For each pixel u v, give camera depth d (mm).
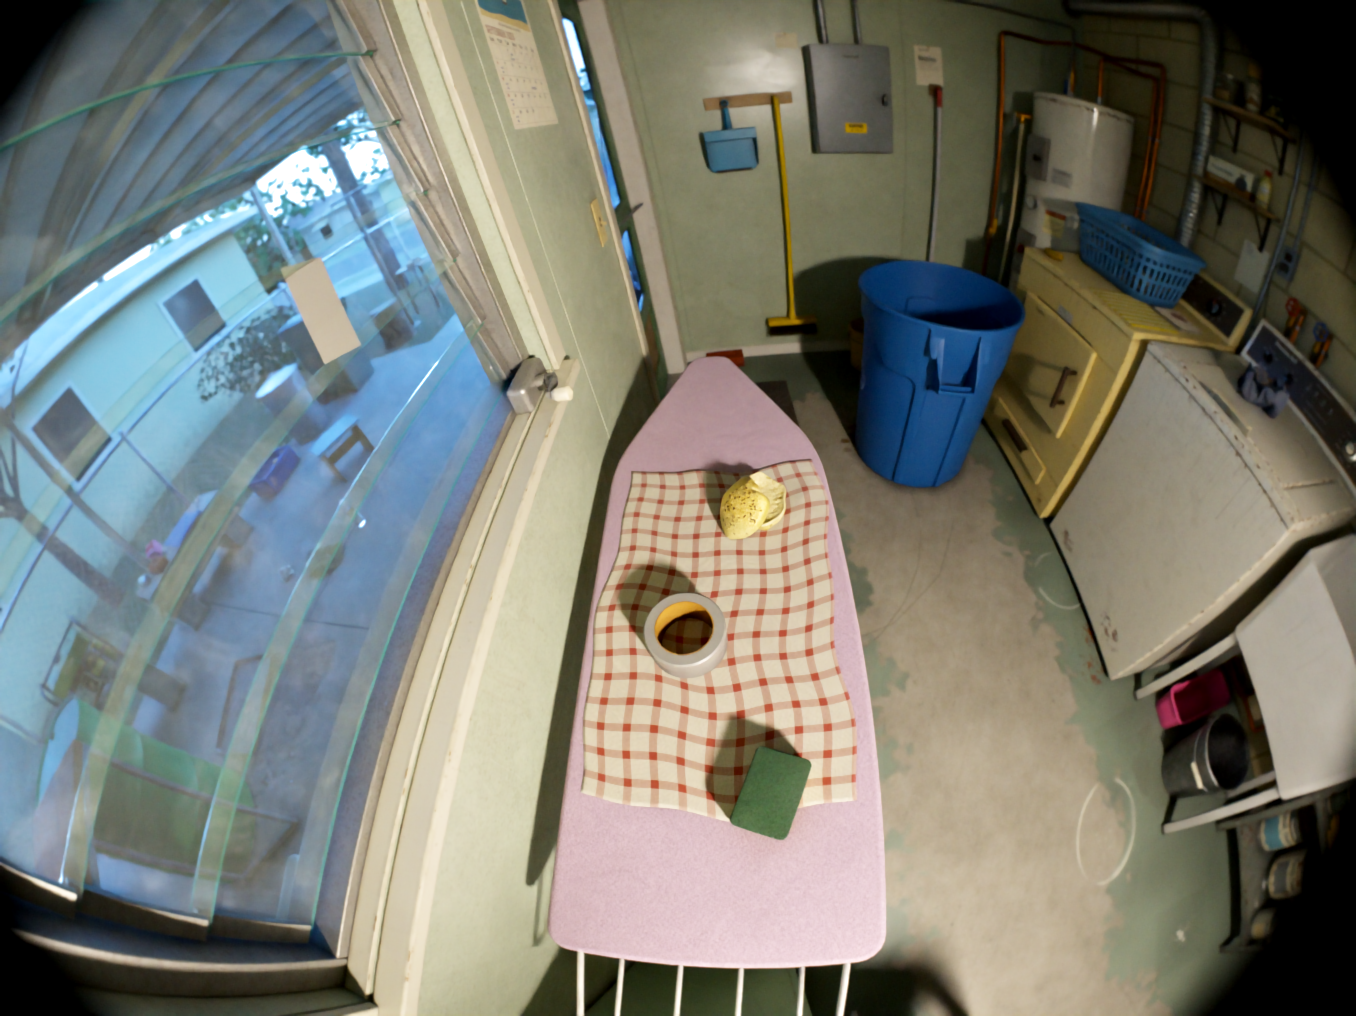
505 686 482
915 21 995
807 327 2296
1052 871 687
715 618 541
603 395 942
